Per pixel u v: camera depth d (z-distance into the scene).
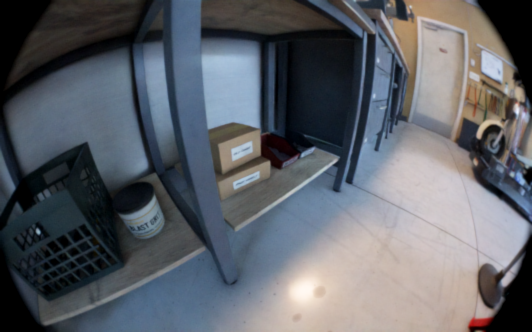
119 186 0.617
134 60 0.427
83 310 0.164
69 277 0.206
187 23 0.147
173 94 0.187
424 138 1.737
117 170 0.591
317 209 0.753
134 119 0.575
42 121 0.266
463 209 0.618
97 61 0.361
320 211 0.741
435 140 1.730
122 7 0.181
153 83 0.569
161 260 0.335
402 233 0.585
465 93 1.337
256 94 0.963
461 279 0.298
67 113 0.350
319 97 0.885
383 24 0.481
